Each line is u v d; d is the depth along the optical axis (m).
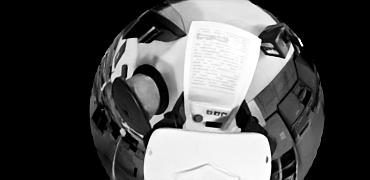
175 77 0.161
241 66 0.055
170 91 0.187
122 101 0.080
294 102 0.551
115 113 0.268
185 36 0.092
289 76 0.547
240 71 0.059
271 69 0.119
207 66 0.058
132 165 1.049
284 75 0.591
